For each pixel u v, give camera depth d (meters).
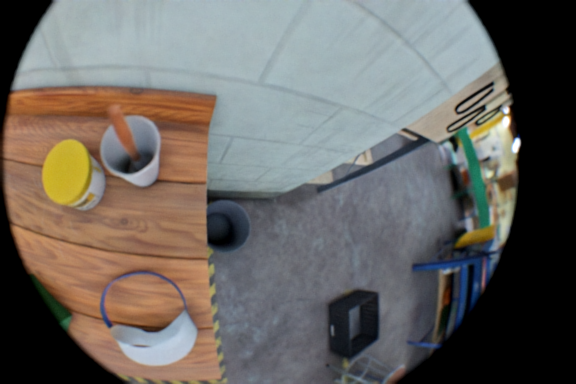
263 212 1.324
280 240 1.291
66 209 0.247
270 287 1.139
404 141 2.486
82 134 0.308
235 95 0.366
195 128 0.415
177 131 0.397
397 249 1.675
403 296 1.488
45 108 0.250
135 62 0.253
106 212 0.285
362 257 1.477
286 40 0.253
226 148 0.583
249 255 1.180
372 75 0.314
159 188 0.343
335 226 1.490
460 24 0.153
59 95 0.236
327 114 0.442
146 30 0.205
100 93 0.272
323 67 0.304
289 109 0.420
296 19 0.219
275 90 0.360
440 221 2.298
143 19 0.187
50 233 0.212
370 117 0.454
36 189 0.220
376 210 1.733
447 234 2.316
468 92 0.338
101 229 0.270
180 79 0.309
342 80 0.333
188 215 0.346
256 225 1.273
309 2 0.193
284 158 0.686
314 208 1.480
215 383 0.702
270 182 0.973
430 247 1.958
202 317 0.279
